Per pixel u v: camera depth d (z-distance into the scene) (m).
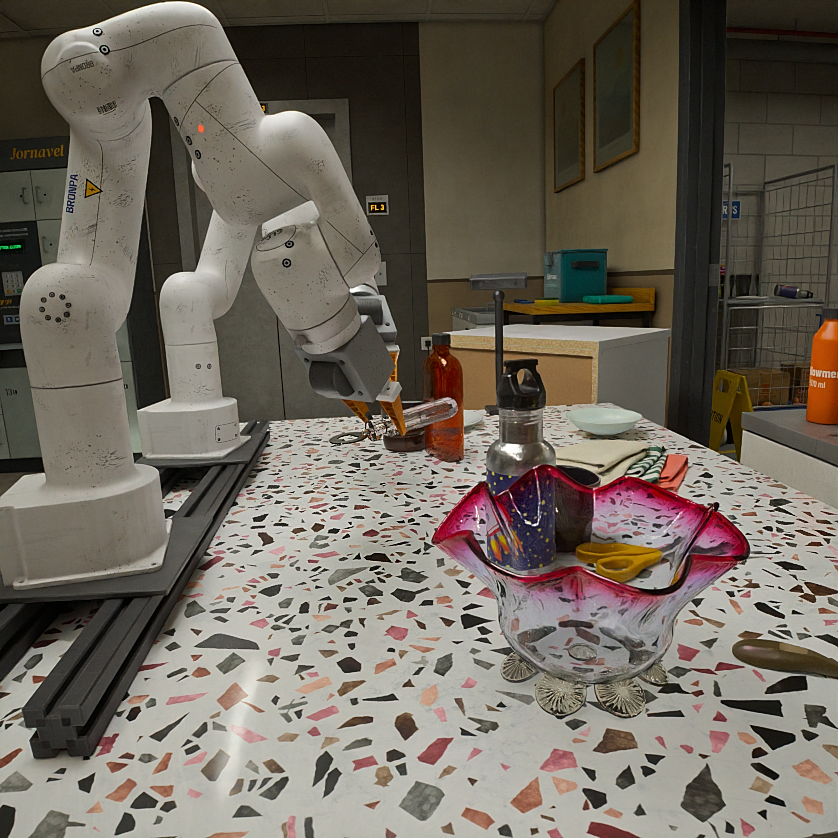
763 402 3.672
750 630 0.505
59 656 0.502
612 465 0.892
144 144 0.622
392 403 0.696
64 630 0.543
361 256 0.573
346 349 0.625
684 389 2.260
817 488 0.960
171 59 0.506
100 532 0.539
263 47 3.603
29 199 3.240
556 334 1.827
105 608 0.502
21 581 0.531
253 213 0.560
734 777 0.353
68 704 0.380
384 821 0.336
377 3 3.370
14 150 3.185
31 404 3.469
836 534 0.682
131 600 0.529
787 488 0.840
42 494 0.547
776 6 3.222
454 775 0.368
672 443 1.096
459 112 3.762
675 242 2.220
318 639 0.522
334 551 0.699
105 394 0.549
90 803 0.349
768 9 3.263
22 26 3.328
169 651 0.509
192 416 0.926
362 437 0.718
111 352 0.552
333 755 0.388
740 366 4.231
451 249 3.931
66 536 0.529
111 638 0.457
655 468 0.887
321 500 0.870
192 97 0.516
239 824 0.335
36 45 3.501
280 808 0.346
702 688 0.436
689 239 2.147
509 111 3.780
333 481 0.954
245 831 0.331
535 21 3.670
